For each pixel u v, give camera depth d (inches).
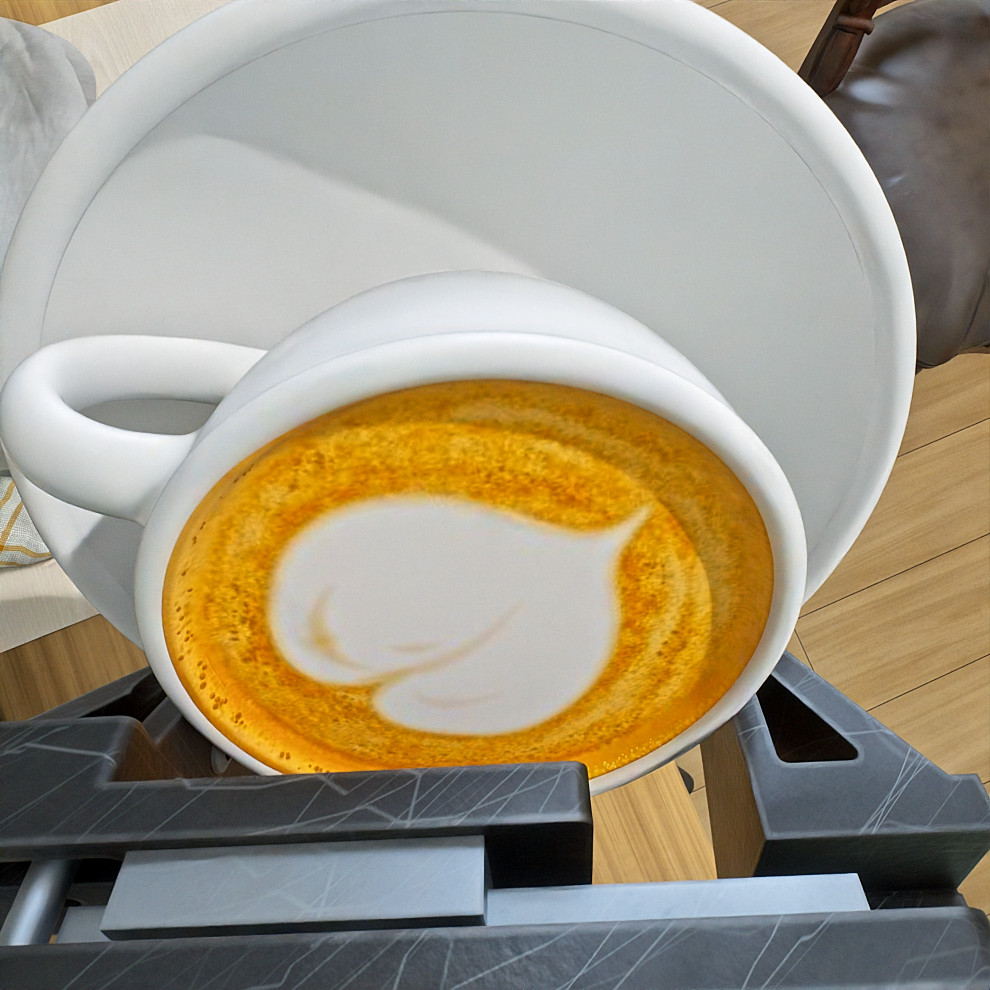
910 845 4.07
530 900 3.21
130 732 3.65
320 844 3.23
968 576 49.75
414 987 2.72
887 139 34.31
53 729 3.65
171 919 3.04
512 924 3.14
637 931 2.81
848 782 4.20
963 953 2.68
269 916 3.02
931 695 48.47
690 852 12.23
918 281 33.76
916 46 35.26
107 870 3.51
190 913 3.05
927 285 33.66
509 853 3.34
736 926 2.80
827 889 3.17
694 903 3.16
